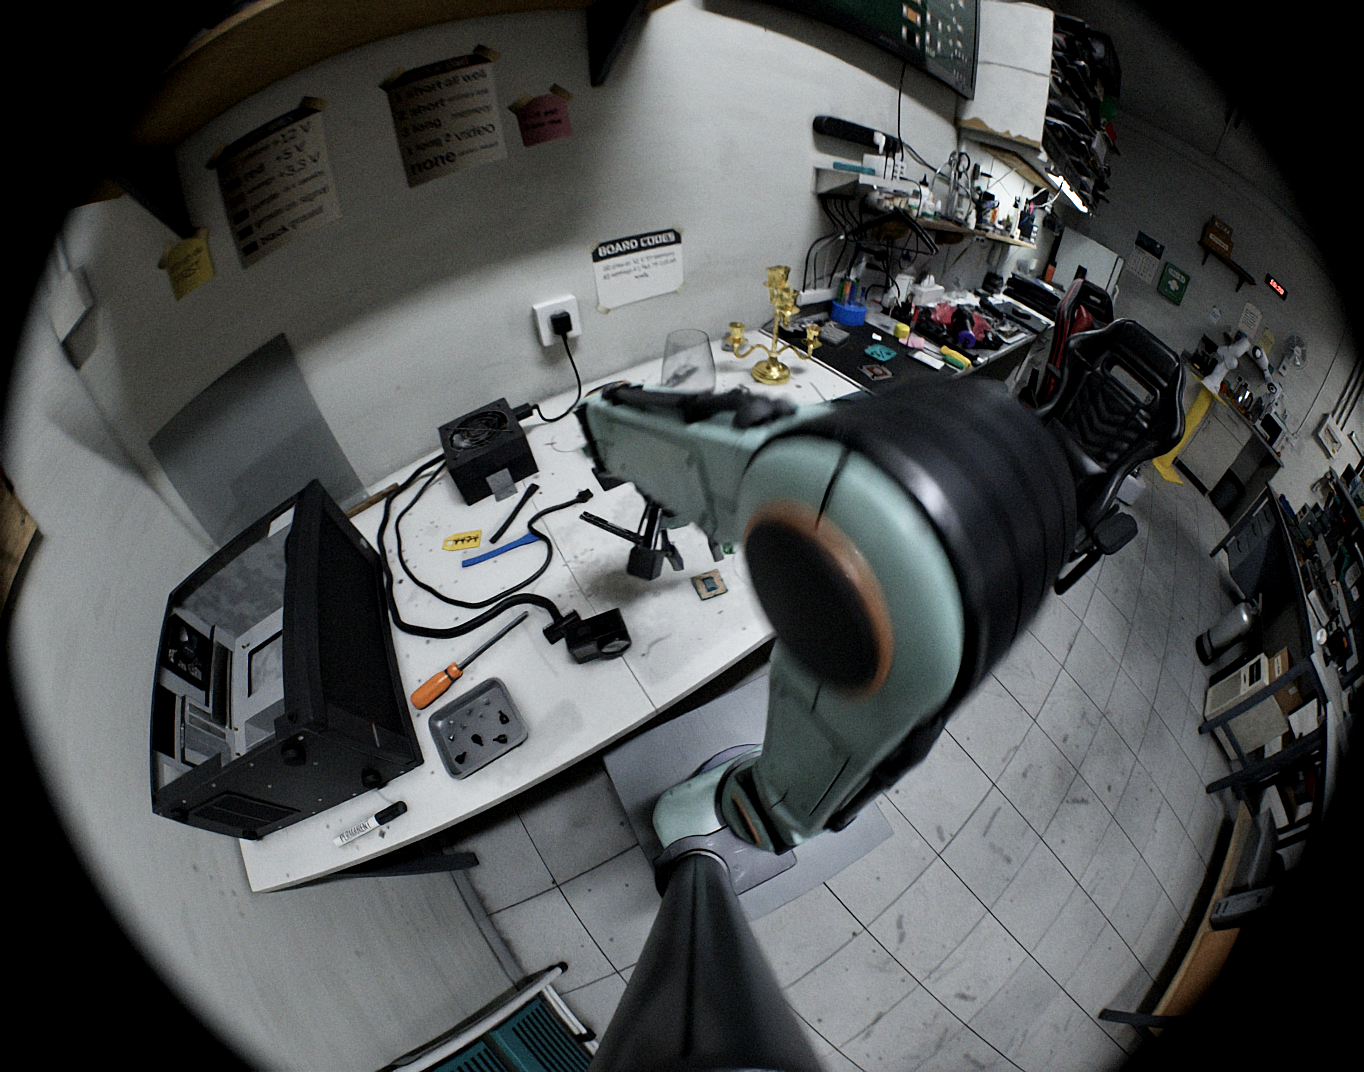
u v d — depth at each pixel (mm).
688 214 702
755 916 389
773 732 161
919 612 50
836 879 781
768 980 64
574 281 684
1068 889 567
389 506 631
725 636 486
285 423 484
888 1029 427
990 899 642
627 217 644
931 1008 443
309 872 238
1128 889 448
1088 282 1085
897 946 616
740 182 697
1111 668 1038
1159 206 1105
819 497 61
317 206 309
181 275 191
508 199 502
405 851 624
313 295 399
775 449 71
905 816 872
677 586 533
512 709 421
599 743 404
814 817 161
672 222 699
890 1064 327
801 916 722
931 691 54
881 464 54
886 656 56
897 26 398
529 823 891
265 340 378
